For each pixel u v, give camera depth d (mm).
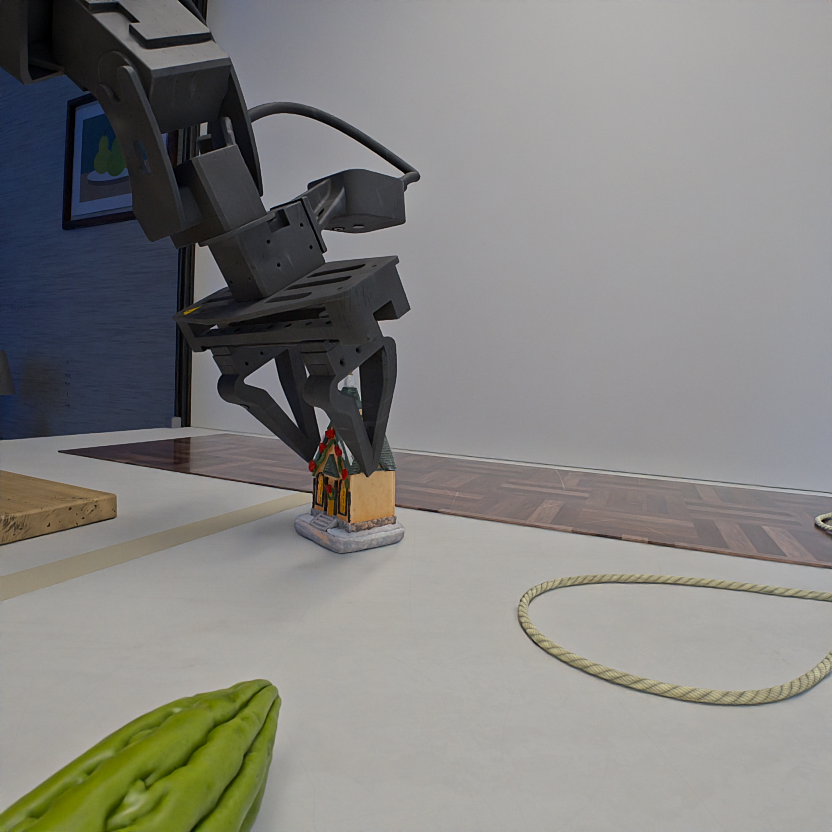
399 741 143
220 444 695
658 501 464
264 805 118
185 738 89
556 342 660
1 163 2039
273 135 818
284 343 264
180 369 888
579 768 135
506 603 240
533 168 661
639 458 626
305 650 190
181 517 352
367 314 225
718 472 593
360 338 226
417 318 733
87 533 306
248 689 116
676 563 304
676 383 607
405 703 161
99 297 1803
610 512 415
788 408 563
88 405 1849
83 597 221
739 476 584
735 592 261
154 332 1694
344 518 308
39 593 221
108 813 72
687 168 592
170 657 179
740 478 584
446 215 710
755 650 201
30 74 215
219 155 235
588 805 122
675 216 599
